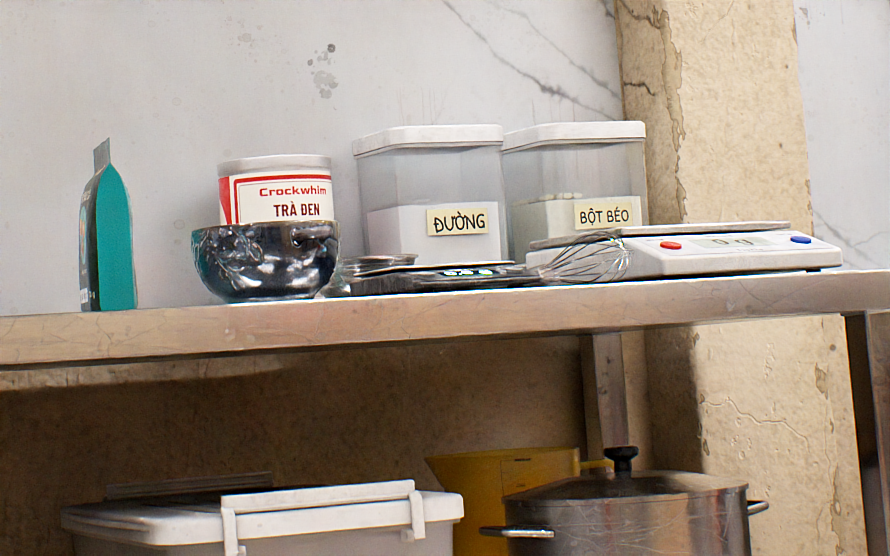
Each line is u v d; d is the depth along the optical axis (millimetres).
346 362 2626
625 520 2127
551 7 2806
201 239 2073
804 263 2207
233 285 2059
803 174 2772
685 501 2138
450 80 2735
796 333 2729
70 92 2548
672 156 2715
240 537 1945
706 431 2659
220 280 2066
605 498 2130
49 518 2461
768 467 2683
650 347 2764
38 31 2545
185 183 2582
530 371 2716
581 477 2236
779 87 2779
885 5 3004
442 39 2740
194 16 2620
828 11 2966
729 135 2740
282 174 2456
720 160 2729
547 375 2723
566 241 2312
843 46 2967
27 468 2461
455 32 2749
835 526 2705
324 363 2615
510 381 2703
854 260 2917
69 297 2507
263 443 2570
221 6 2635
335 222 2094
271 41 2653
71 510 2240
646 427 2763
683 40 2737
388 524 1995
